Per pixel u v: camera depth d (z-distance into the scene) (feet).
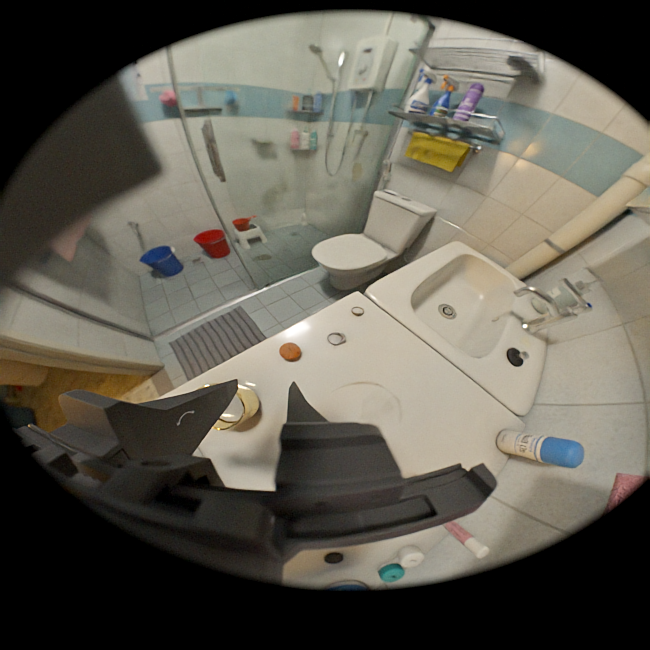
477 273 1.621
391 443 0.481
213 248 3.865
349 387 0.605
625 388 0.286
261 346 0.647
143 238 2.851
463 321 1.447
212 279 3.820
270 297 3.795
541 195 1.485
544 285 1.636
